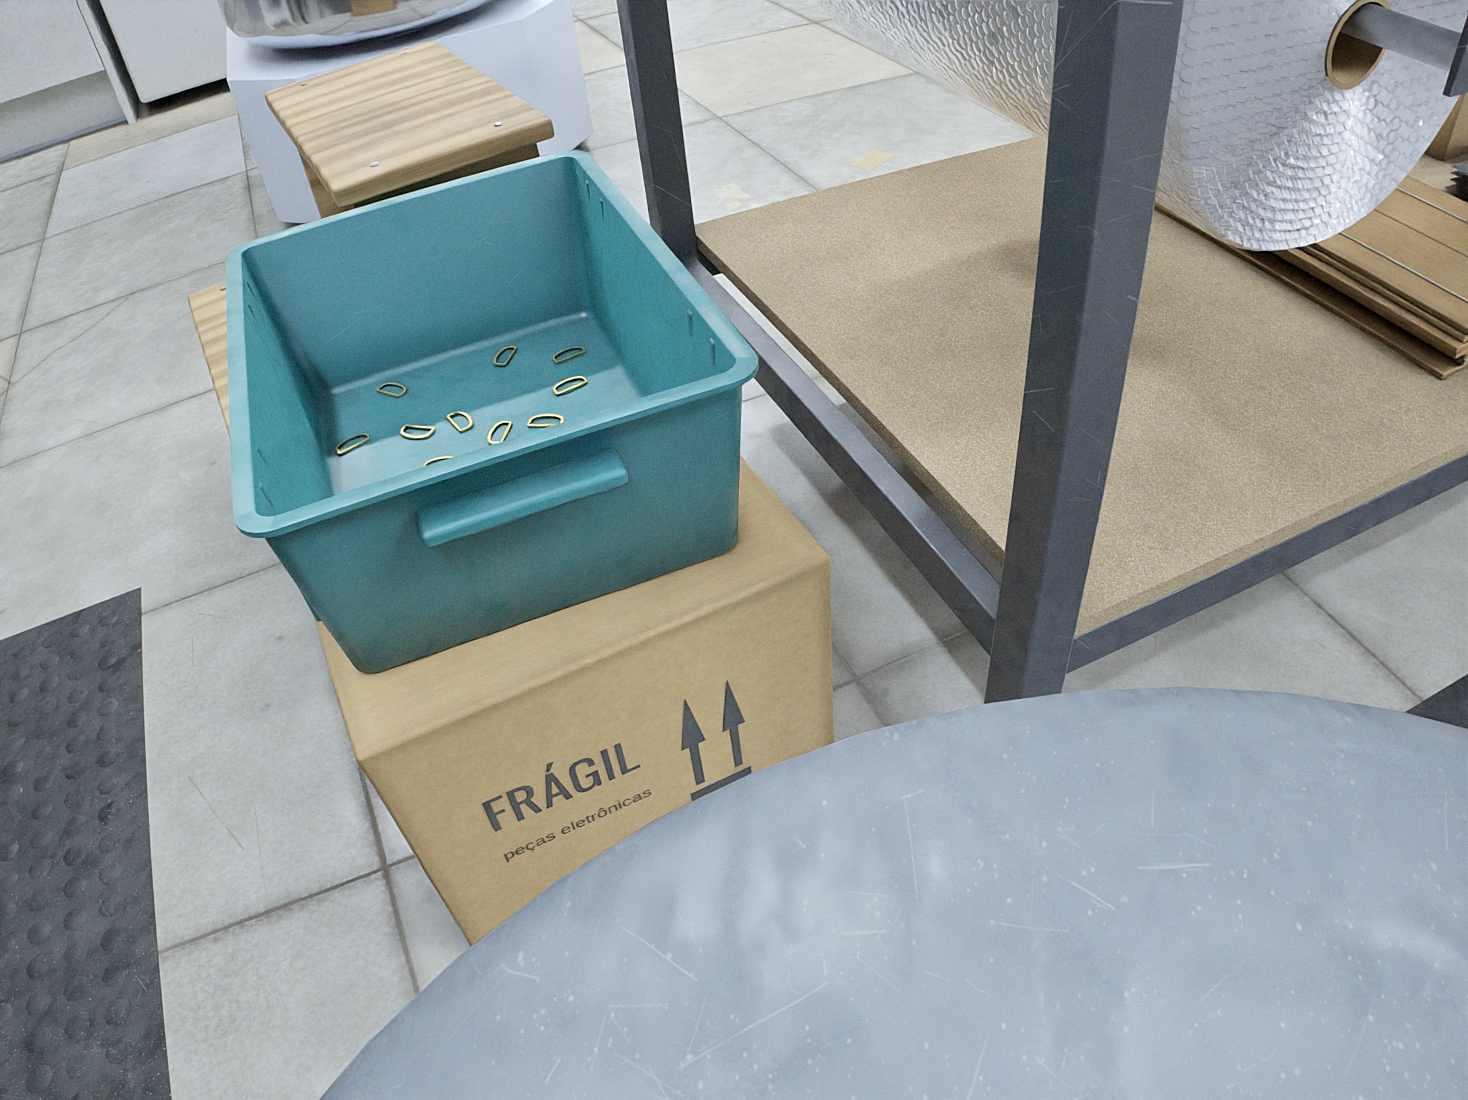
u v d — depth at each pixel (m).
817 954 0.198
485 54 1.638
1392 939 0.181
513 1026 0.197
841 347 0.950
